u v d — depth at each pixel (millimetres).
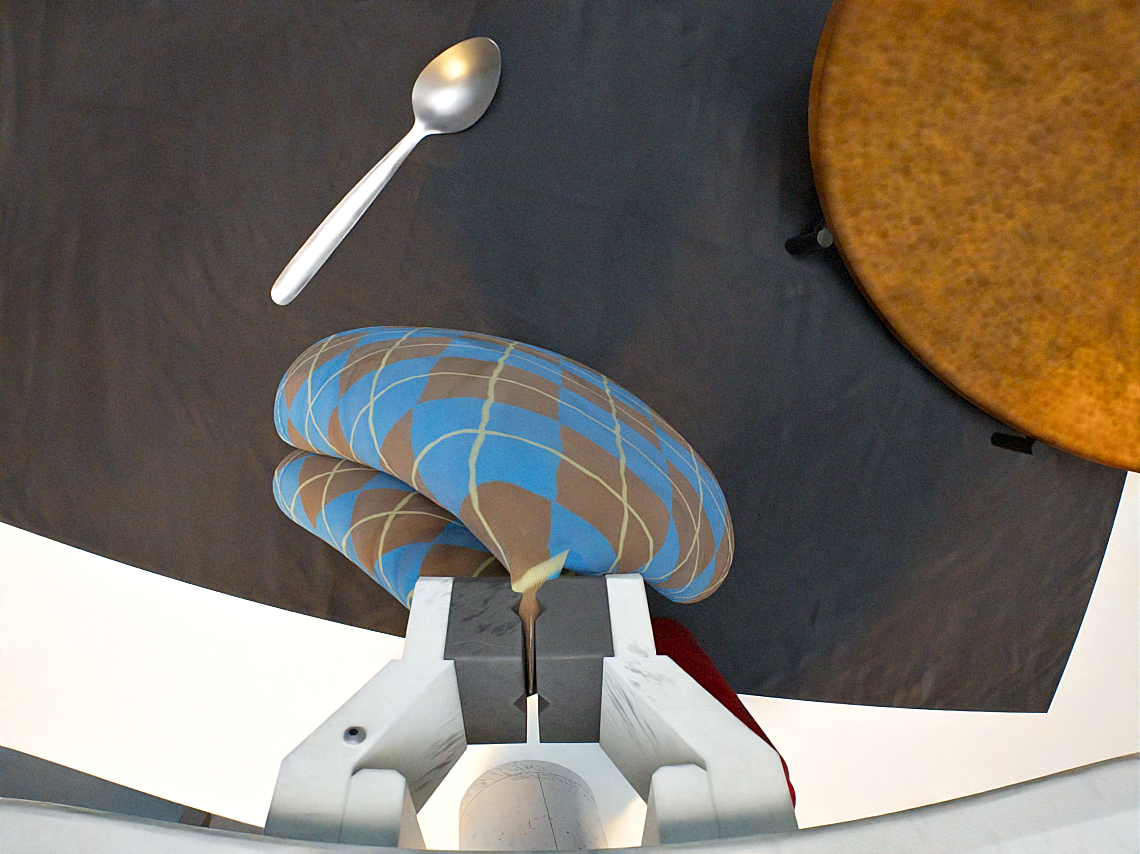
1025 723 505
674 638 407
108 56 355
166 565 397
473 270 403
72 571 389
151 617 400
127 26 354
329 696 421
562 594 95
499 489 110
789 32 410
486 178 398
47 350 371
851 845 54
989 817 54
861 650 467
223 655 409
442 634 88
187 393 388
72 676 396
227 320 387
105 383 380
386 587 176
